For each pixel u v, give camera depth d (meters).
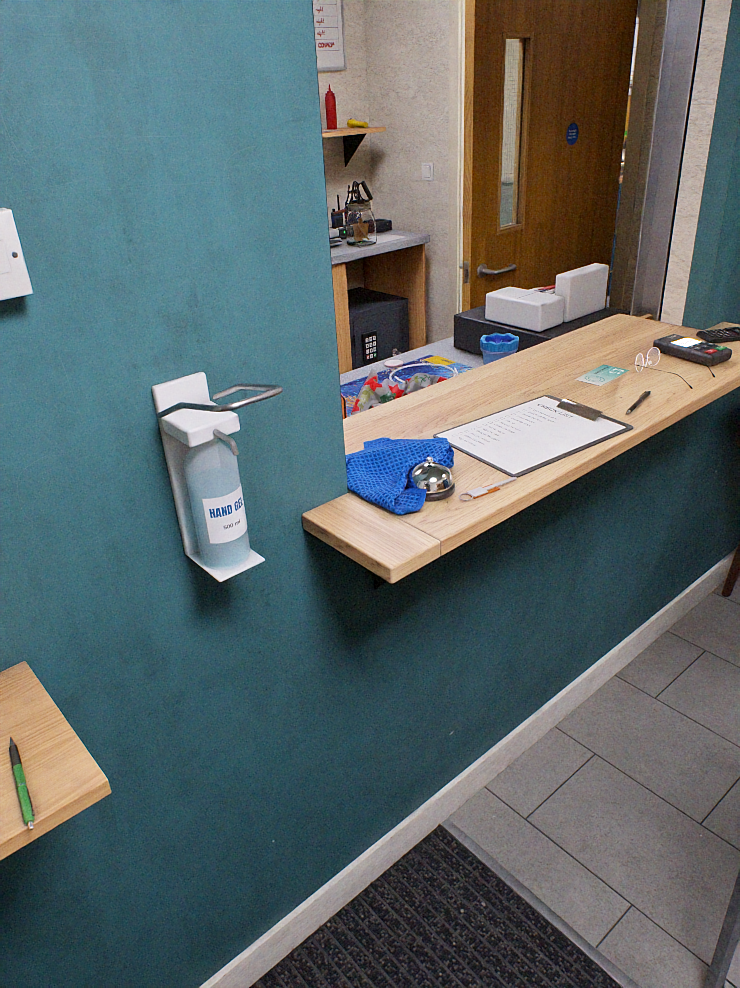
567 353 1.824
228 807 1.338
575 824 1.845
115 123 0.826
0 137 0.759
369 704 1.517
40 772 0.810
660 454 2.015
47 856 1.107
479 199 2.634
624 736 2.080
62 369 0.879
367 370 2.168
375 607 1.423
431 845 1.815
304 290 1.068
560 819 1.860
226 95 0.898
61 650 1.005
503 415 1.503
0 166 0.767
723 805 1.872
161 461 1.009
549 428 1.438
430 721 1.696
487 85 2.479
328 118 3.872
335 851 1.618
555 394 1.598
